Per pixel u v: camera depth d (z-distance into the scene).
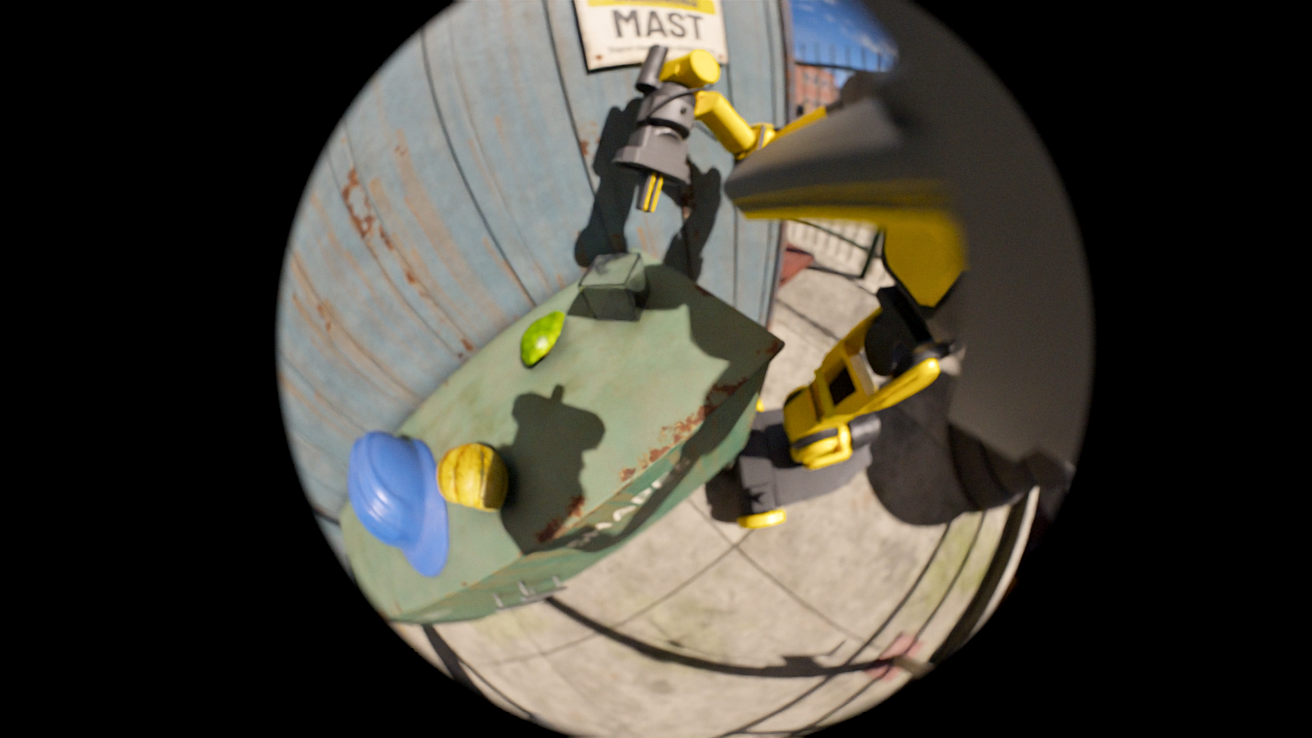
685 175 0.341
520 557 0.191
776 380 1.411
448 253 0.285
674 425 0.288
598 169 0.385
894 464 0.977
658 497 0.429
